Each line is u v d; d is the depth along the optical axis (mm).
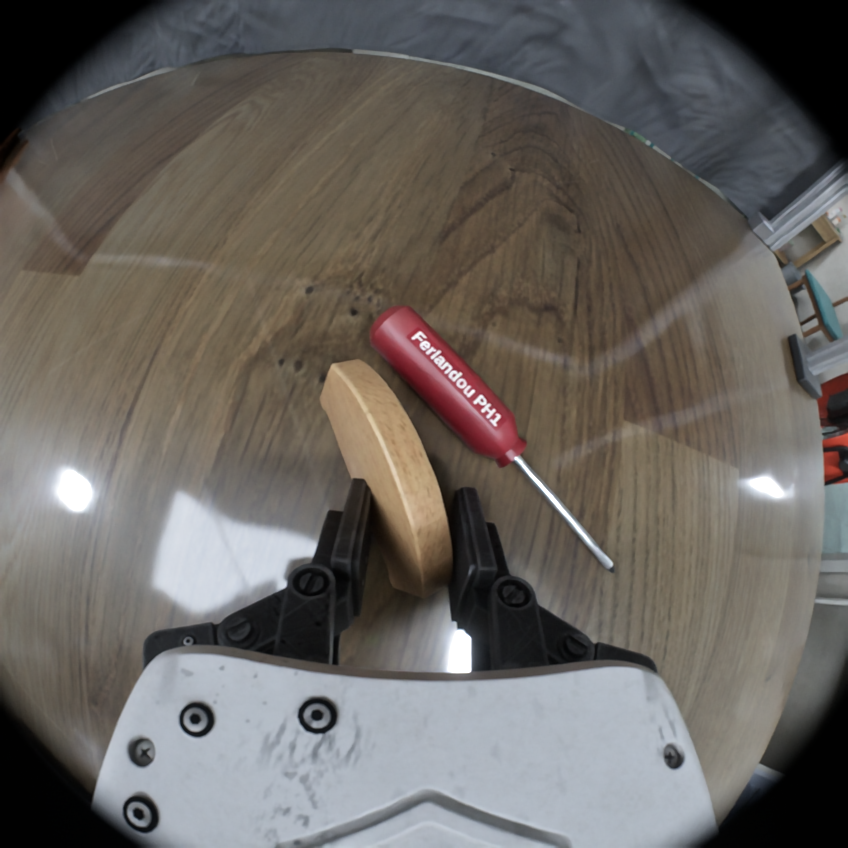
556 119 236
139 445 123
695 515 150
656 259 195
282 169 171
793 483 172
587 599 133
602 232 191
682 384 169
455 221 173
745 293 215
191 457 126
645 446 155
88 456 117
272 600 71
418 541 89
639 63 170
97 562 106
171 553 115
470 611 82
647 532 144
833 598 696
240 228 156
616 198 208
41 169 159
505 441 124
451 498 137
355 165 178
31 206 145
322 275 154
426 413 144
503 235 175
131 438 123
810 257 1147
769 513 160
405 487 89
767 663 132
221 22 180
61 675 82
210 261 149
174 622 107
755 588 145
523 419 149
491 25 192
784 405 189
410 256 163
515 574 132
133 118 186
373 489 106
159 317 138
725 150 215
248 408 134
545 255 176
